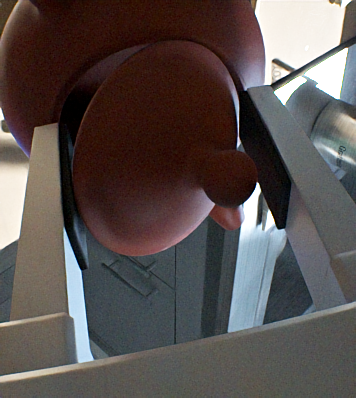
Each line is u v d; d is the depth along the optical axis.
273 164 0.108
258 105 0.120
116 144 0.103
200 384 0.059
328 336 0.061
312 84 0.748
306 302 1.379
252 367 0.060
